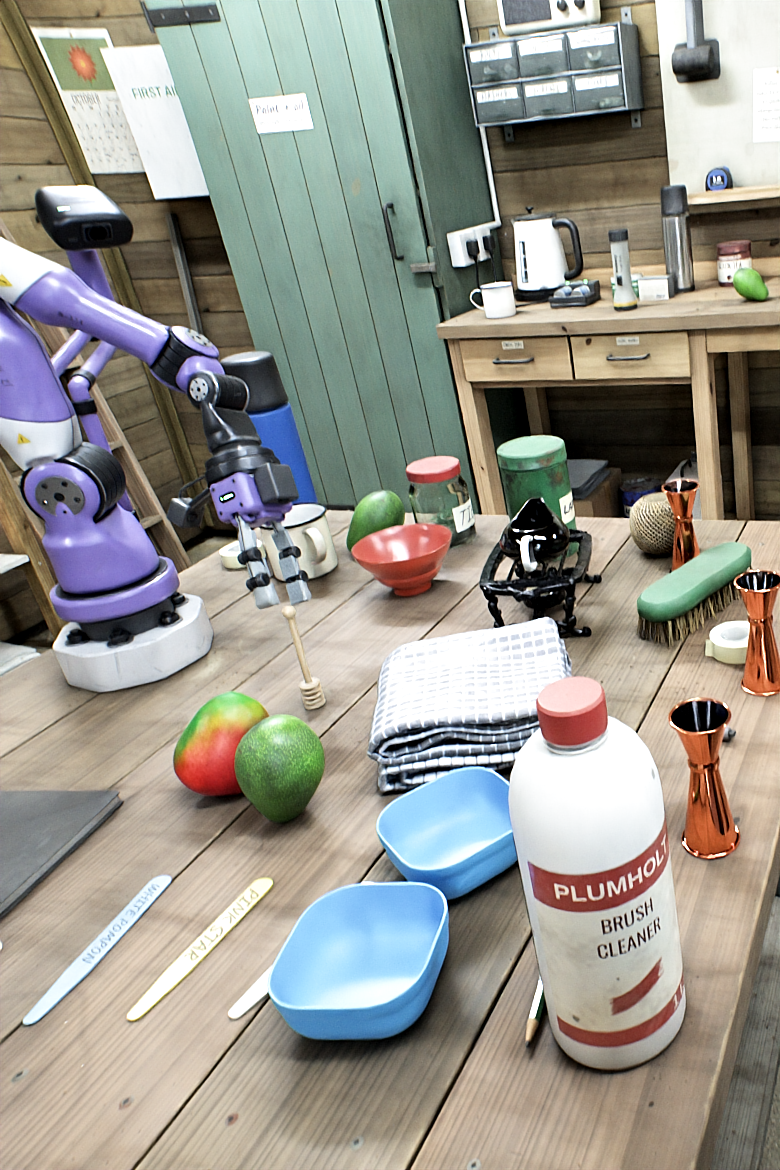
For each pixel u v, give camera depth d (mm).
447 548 1146
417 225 2504
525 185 2773
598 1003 520
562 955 511
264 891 709
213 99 2523
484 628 1062
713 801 680
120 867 756
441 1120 532
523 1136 518
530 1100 536
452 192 2604
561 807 470
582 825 470
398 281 2592
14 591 3023
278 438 1289
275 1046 587
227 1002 623
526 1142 515
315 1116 543
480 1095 542
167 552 3217
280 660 1043
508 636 883
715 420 2448
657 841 500
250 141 2542
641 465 3059
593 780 471
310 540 1220
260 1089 562
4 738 955
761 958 1306
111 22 2945
